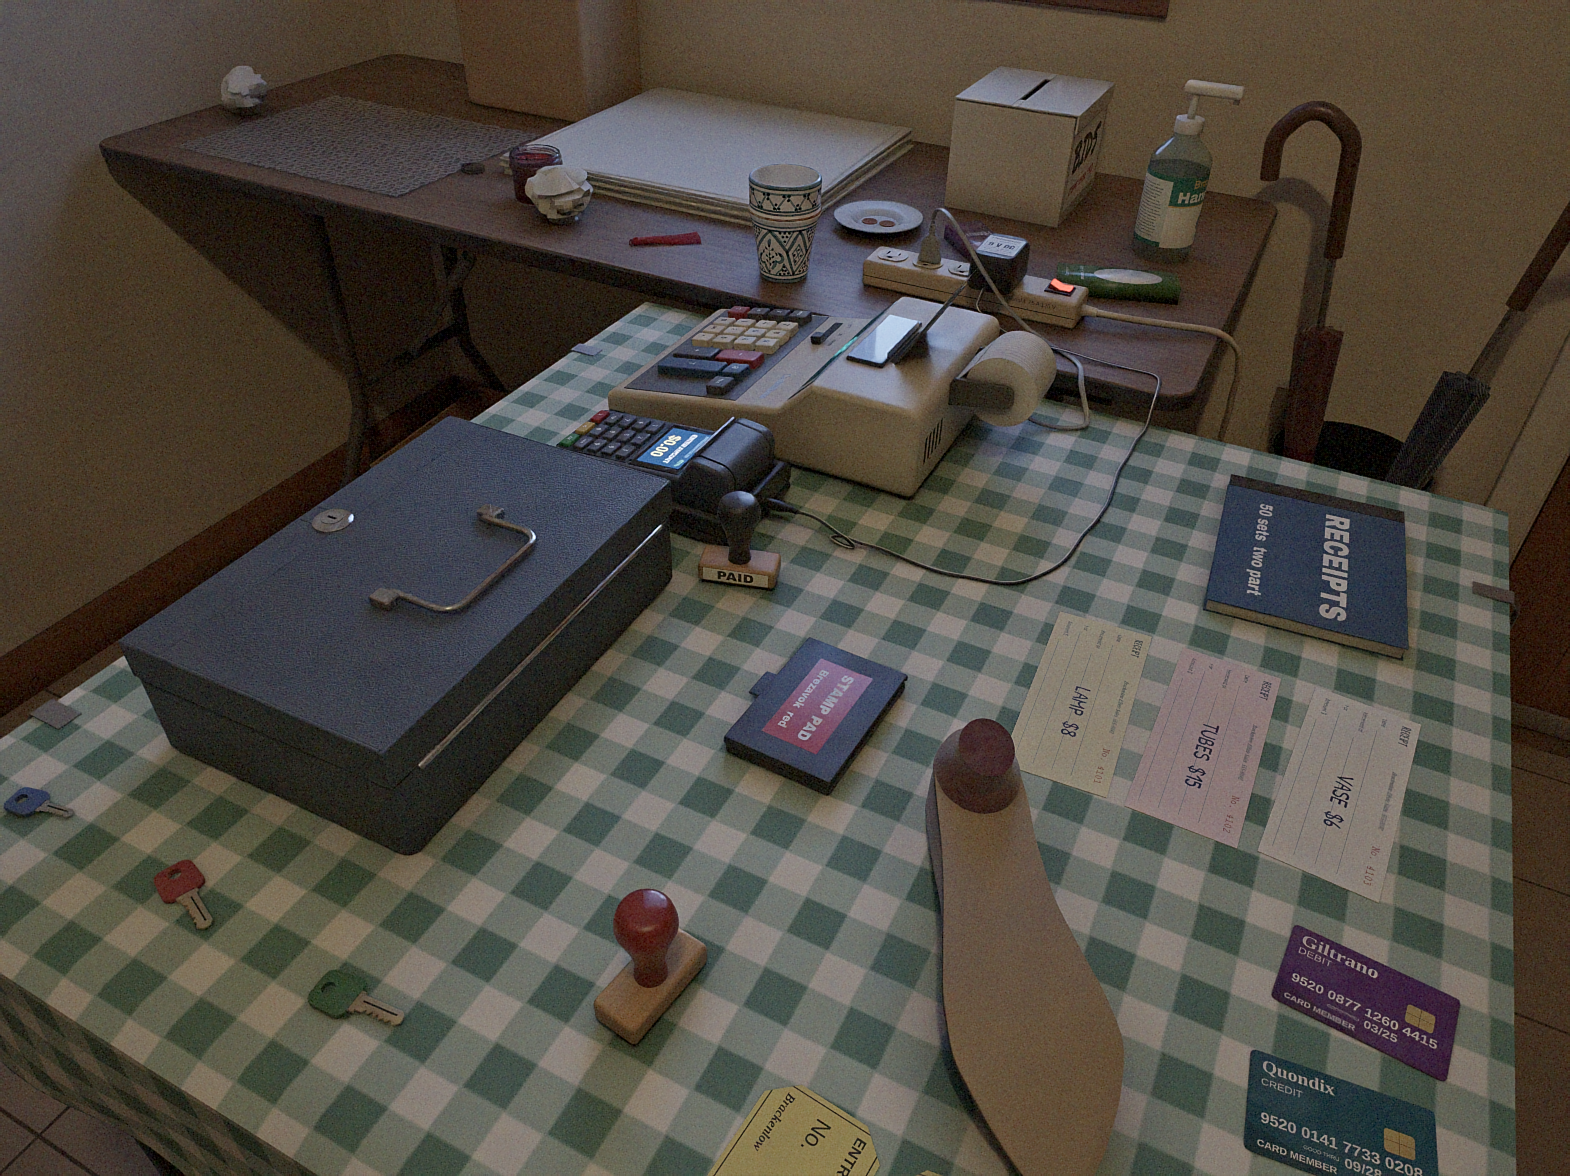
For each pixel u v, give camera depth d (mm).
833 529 890
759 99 1744
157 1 1606
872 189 1475
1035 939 561
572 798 684
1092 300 1211
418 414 2334
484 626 672
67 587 1749
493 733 683
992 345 952
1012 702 758
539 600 692
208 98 1720
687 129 1581
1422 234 1433
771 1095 540
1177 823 678
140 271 1703
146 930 605
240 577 704
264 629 665
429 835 651
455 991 580
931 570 870
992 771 608
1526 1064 1314
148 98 1636
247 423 1965
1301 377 1437
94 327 1664
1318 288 1525
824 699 736
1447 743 737
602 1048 558
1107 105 1431
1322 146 1430
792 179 1217
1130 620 830
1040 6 1489
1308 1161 520
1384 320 1510
